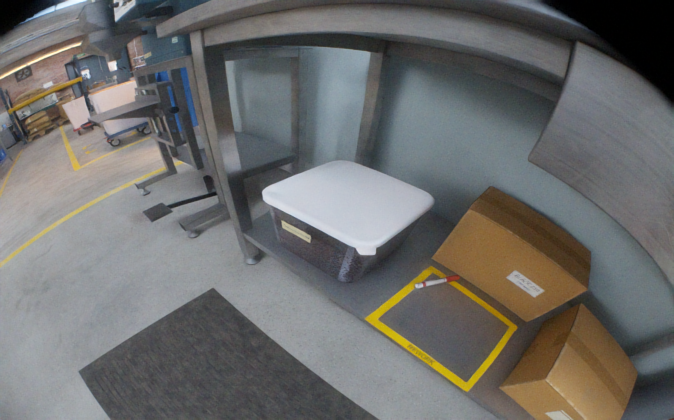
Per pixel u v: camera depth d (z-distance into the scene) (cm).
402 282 65.7
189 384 66.6
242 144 104.1
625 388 27.7
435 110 54.2
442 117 54.9
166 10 20.0
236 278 89.2
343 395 66.6
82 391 62.2
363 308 61.4
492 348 54.3
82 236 103.3
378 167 88.9
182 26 14.5
